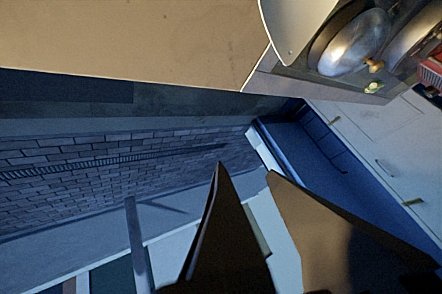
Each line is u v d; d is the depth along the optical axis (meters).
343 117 1.632
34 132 1.124
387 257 0.066
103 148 1.530
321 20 0.142
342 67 0.193
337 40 0.179
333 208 0.089
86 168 1.659
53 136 1.208
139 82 1.141
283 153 1.985
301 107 2.589
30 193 1.625
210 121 1.885
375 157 1.463
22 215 1.879
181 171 2.736
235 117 2.037
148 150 1.854
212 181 0.107
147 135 1.636
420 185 1.264
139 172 2.178
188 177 3.106
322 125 2.362
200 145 2.261
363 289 0.071
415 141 1.264
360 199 2.078
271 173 0.128
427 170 1.229
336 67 0.195
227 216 0.059
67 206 2.134
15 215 1.824
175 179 2.916
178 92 1.353
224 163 3.301
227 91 1.588
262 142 2.220
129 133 1.511
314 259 0.091
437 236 1.220
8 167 1.271
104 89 1.074
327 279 0.085
